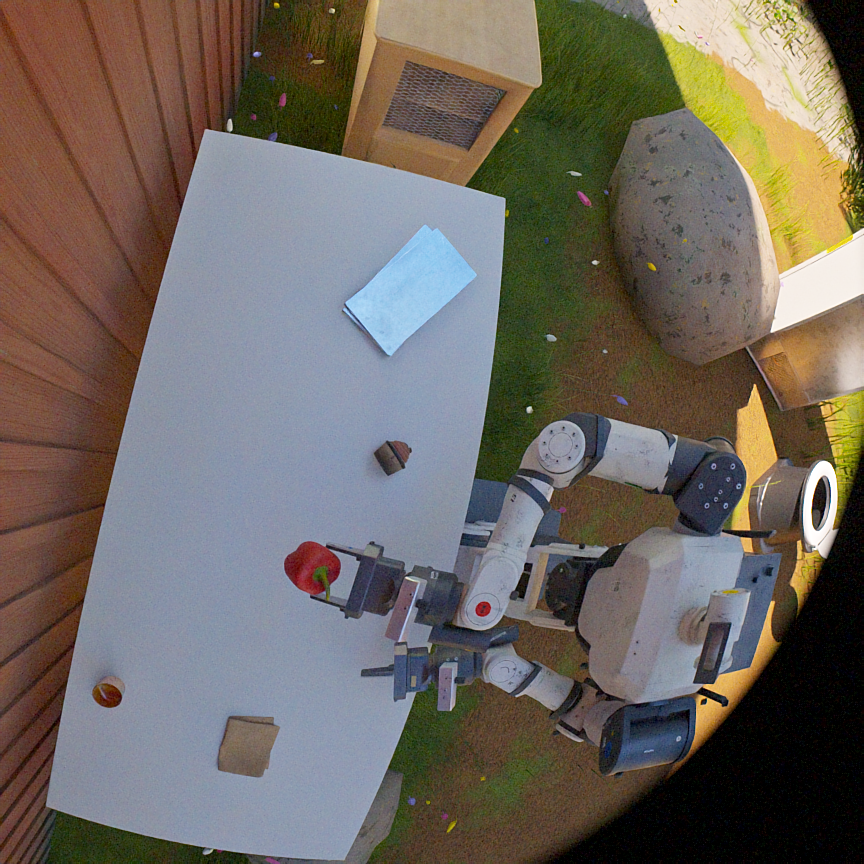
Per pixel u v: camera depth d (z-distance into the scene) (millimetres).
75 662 996
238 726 938
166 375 1155
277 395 1141
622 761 463
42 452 925
